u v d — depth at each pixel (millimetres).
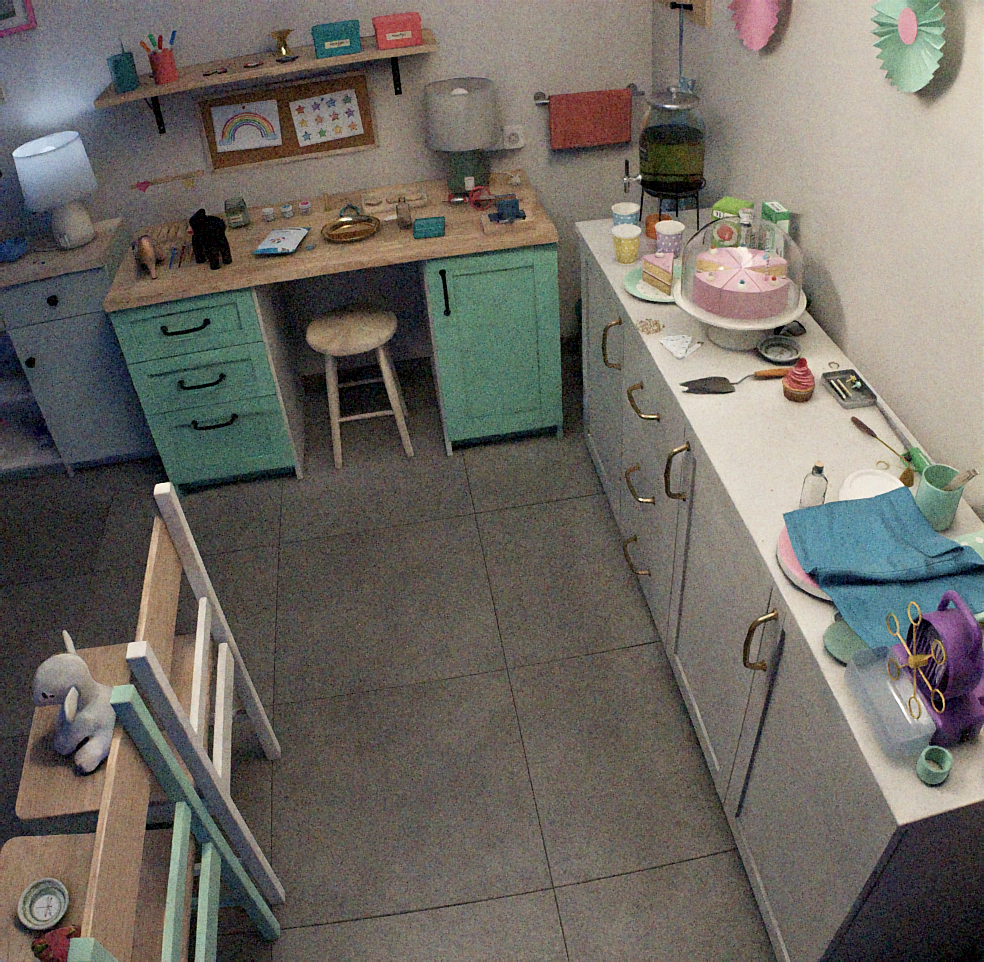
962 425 1403
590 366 2565
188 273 2430
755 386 1698
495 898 1747
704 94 2309
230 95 2552
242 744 2086
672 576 1966
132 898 1097
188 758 1390
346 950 1672
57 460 2930
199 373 2559
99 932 973
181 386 2535
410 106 2680
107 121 2538
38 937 1183
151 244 2352
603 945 1647
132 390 2791
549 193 2937
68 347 2654
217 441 2719
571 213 2995
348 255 2417
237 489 2857
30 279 2470
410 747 2054
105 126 2547
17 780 2018
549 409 2830
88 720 1492
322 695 2190
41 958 1152
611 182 2943
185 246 2562
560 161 2870
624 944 1644
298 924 1720
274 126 2639
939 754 1024
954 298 1364
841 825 1195
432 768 2005
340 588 2477
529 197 2646
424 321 3175
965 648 985
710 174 2390
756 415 1625
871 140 1522
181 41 2431
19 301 2526
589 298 2425
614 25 2604
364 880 1794
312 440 3035
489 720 2099
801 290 1781
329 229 2565
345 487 2823
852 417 1588
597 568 2464
